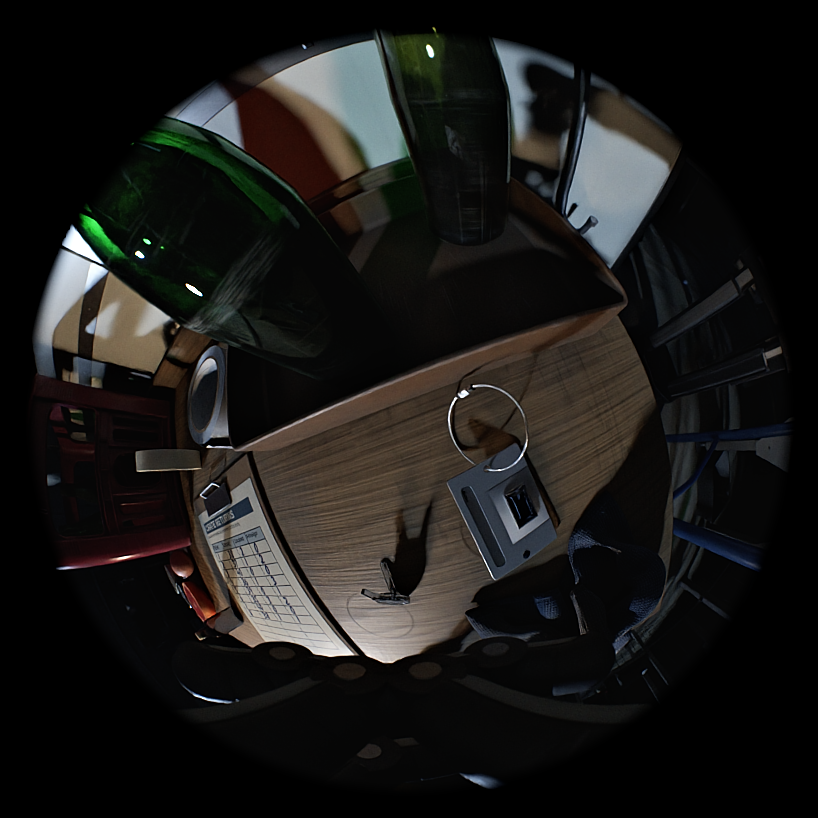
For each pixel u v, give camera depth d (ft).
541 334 0.319
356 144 0.330
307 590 0.512
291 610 0.518
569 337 0.374
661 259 2.040
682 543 1.450
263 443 0.450
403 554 0.471
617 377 0.387
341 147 0.326
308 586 0.524
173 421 0.895
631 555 0.242
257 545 0.575
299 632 0.502
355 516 0.511
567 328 0.318
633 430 0.362
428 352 0.496
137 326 0.439
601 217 0.694
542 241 0.428
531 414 0.440
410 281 0.531
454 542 0.447
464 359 0.343
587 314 0.280
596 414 0.398
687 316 0.994
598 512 0.350
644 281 2.282
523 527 0.387
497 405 0.462
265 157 0.248
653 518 0.302
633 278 2.375
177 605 3.501
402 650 0.425
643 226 0.630
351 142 0.317
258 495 0.589
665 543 0.264
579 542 0.353
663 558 0.252
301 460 0.568
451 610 0.420
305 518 0.547
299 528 0.550
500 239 0.483
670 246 1.834
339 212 0.501
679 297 1.918
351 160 0.391
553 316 0.431
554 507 0.401
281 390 0.595
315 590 0.517
